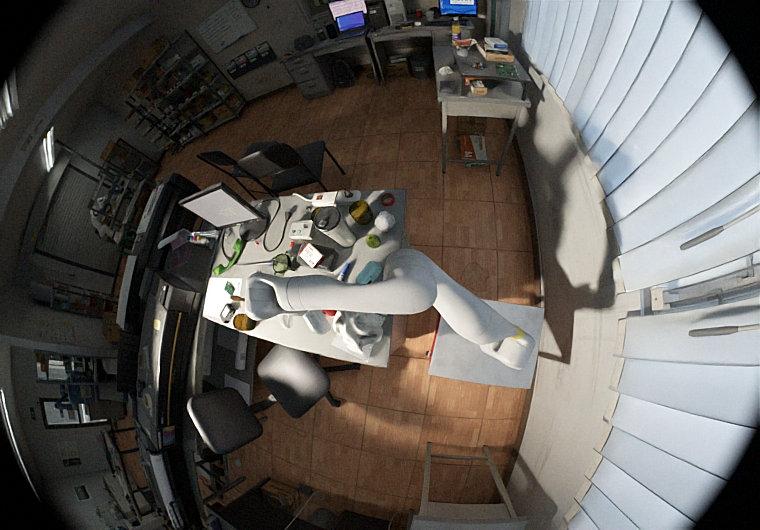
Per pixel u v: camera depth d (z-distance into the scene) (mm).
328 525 922
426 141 1815
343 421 1333
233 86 2589
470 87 943
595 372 547
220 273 922
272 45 1990
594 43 292
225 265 1001
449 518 465
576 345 726
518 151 1507
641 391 259
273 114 2659
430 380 1294
